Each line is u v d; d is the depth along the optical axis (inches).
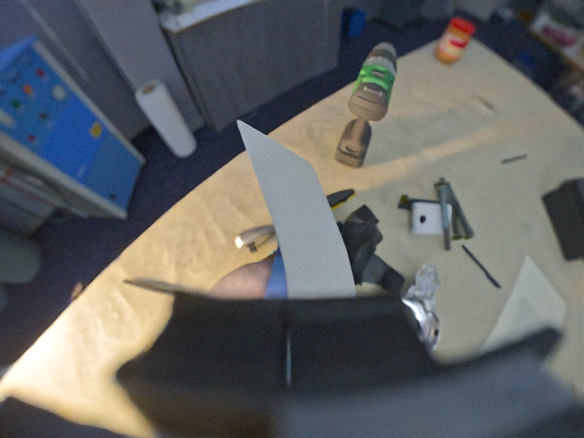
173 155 57.61
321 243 7.49
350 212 17.03
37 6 20.56
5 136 18.01
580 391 10.81
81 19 27.93
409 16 84.39
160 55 37.22
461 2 118.56
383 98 9.86
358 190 17.72
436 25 98.78
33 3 19.77
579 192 13.62
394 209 17.21
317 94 66.70
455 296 14.75
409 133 20.23
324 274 7.34
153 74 39.39
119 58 31.30
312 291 6.45
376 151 19.20
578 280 14.84
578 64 44.68
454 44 22.47
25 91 19.48
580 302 13.98
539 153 20.83
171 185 54.19
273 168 5.62
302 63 61.90
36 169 25.05
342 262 9.29
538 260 15.70
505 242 16.35
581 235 13.62
